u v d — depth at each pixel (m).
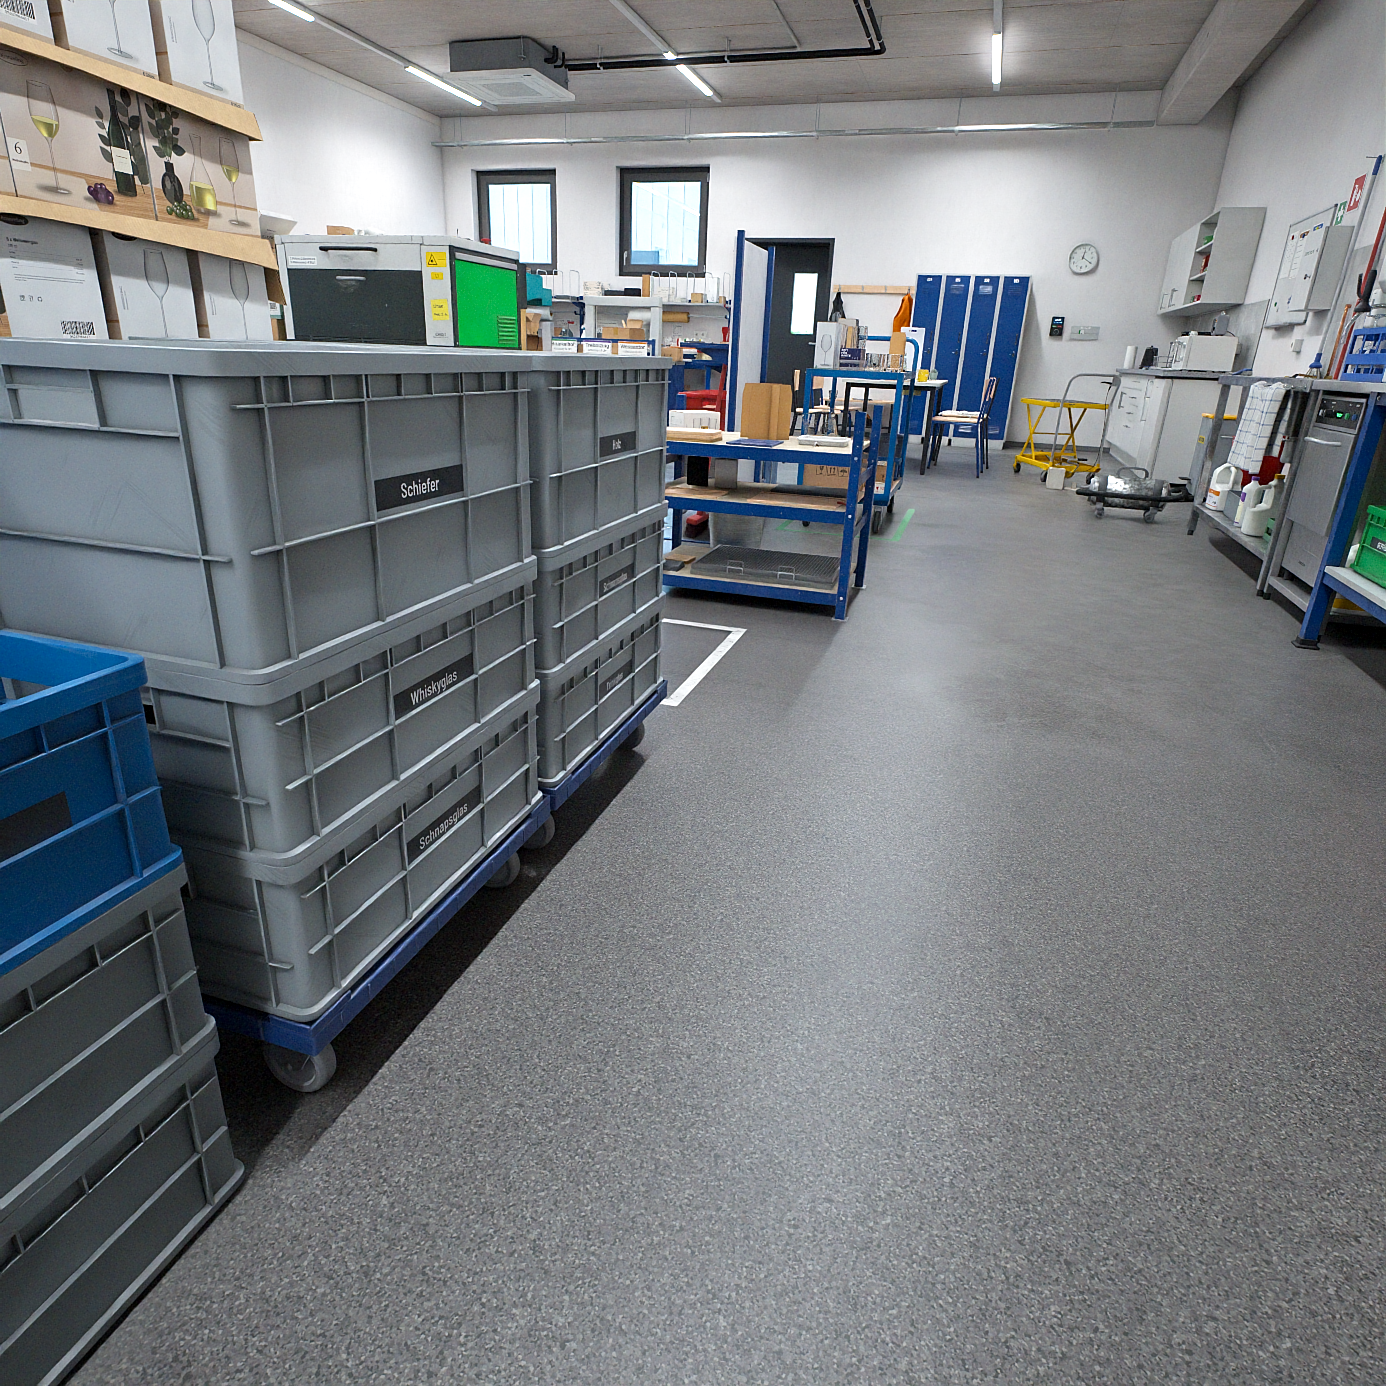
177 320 1.741
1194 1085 1.202
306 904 0.984
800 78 8.928
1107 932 1.520
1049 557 4.461
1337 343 5.158
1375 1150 1.112
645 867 1.654
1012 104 9.237
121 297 1.625
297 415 0.864
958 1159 1.076
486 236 11.545
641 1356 0.852
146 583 0.872
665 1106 1.134
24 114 1.423
